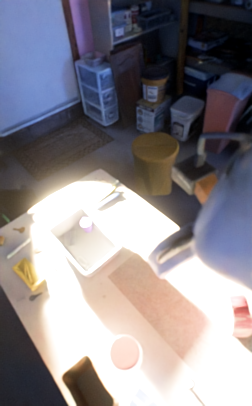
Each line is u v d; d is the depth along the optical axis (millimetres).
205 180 295
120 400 607
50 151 2460
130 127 2666
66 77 2454
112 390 591
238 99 1820
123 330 707
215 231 124
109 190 1043
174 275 803
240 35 2709
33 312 754
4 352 1344
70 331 714
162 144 1788
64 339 701
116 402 517
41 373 1272
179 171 305
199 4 2401
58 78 2404
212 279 788
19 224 975
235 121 2115
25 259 855
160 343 681
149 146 1796
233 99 1836
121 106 2483
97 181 1096
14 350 1348
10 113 2282
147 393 585
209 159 2260
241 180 129
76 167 2293
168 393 610
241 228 114
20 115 2356
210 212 132
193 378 627
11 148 2483
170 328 703
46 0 1973
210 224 129
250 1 2077
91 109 2746
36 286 796
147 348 675
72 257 859
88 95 2559
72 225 950
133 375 638
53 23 2101
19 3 1866
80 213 955
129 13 2330
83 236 917
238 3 2198
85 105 2701
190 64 2832
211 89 1900
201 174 297
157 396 608
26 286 809
